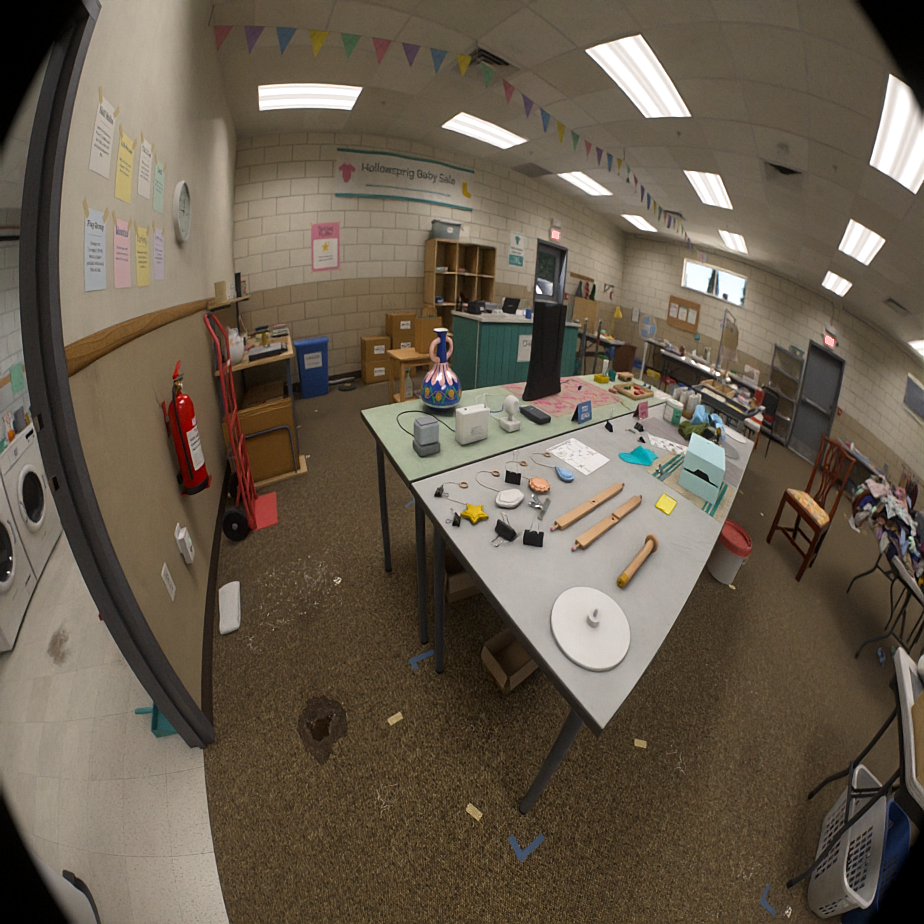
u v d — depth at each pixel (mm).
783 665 1066
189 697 710
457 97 2481
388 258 4197
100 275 376
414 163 3806
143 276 686
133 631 503
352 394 3997
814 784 468
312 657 1224
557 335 1668
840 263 1725
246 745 829
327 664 1214
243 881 442
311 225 3377
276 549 1709
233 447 1568
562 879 627
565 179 4583
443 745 1018
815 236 1809
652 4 732
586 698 461
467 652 1358
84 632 719
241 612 1307
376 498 2238
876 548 1655
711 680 1142
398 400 3313
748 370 4837
